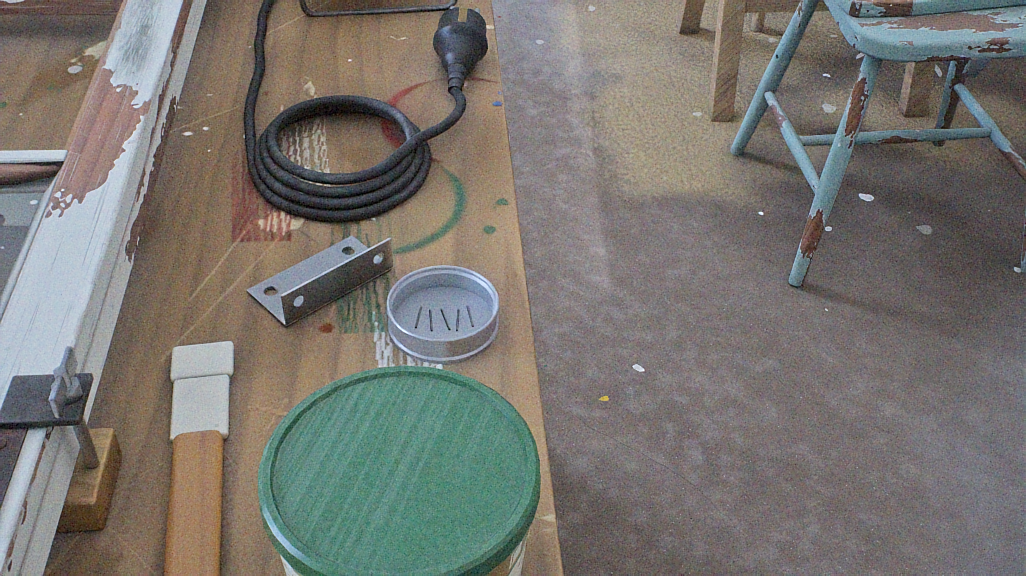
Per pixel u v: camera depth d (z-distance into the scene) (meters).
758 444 1.603
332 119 0.767
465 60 0.792
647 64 2.404
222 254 0.656
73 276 0.545
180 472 0.518
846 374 1.714
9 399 0.476
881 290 1.864
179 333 0.605
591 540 1.470
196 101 0.779
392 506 0.424
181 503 0.504
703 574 1.436
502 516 0.421
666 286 1.858
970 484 1.560
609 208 2.016
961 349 1.763
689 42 2.481
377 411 0.460
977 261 1.928
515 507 0.424
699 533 1.484
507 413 0.458
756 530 1.490
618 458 1.576
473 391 0.470
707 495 1.532
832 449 1.600
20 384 0.482
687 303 1.827
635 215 2.002
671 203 2.032
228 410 0.556
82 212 0.583
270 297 0.625
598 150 2.154
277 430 0.448
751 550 1.466
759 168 2.122
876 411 1.658
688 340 1.761
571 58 2.415
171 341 0.600
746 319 1.802
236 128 0.756
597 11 2.579
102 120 0.648
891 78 2.383
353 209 0.681
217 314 0.617
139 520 0.513
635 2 2.617
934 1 1.642
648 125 2.224
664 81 2.353
